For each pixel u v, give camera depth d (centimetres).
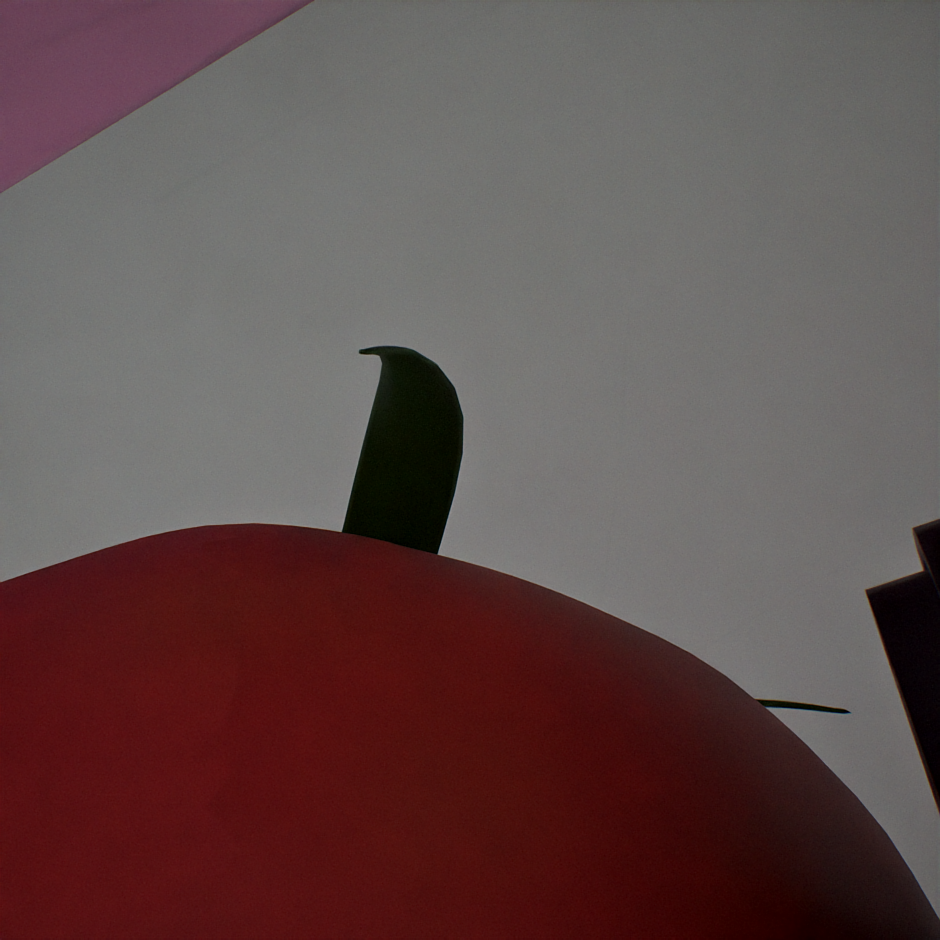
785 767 8.4
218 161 27.2
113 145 27.6
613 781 7.6
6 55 18.6
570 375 25.2
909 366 24.4
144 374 26.5
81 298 27.0
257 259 26.6
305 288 26.3
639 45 26.4
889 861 8.5
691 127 25.9
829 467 24.2
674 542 24.3
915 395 24.3
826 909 7.7
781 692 23.5
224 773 7.3
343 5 27.5
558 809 7.4
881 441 24.2
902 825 22.8
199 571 8.2
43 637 8.0
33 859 7.2
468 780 7.4
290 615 7.9
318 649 7.8
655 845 7.5
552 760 7.6
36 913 7.1
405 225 26.3
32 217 27.5
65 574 8.6
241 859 7.1
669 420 24.8
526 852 7.3
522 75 26.6
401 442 10.5
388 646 7.9
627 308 25.3
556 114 26.3
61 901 7.1
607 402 25.0
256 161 27.0
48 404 26.6
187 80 27.6
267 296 26.4
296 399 25.9
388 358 9.7
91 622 8.0
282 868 7.0
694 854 7.5
